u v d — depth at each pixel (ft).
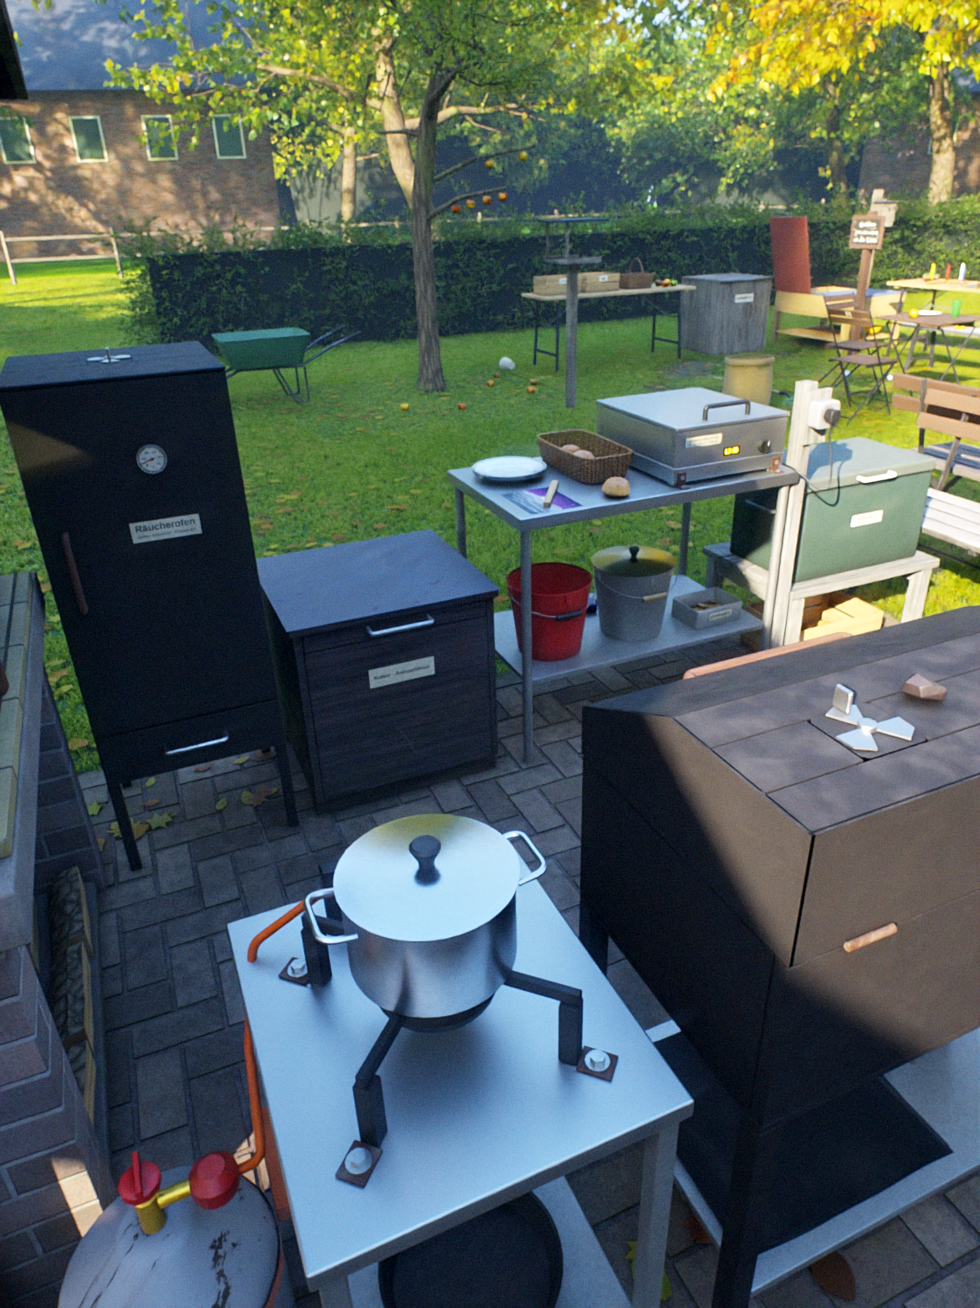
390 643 8.260
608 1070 3.469
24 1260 4.648
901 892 3.339
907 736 3.450
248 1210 4.116
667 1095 3.383
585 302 41.514
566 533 15.766
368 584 8.622
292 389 29.171
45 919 7.413
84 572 6.837
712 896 3.633
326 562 9.186
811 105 100.987
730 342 32.549
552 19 23.999
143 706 7.478
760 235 43.765
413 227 26.202
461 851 3.431
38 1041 4.134
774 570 9.841
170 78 65.319
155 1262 3.732
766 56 67.417
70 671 11.617
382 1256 2.962
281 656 8.795
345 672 8.194
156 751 7.699
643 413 9.233
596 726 4.298
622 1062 3.518
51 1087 4.258
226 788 9.299
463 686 8.799
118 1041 6.504
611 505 8.539
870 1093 5.267
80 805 7.537
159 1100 6.062
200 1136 5.821
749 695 3.799
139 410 6.520
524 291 39.549
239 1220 4.036
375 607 8.126
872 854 3.152
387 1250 2.959
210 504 7.009
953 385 13.132
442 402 26.533
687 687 4.318
